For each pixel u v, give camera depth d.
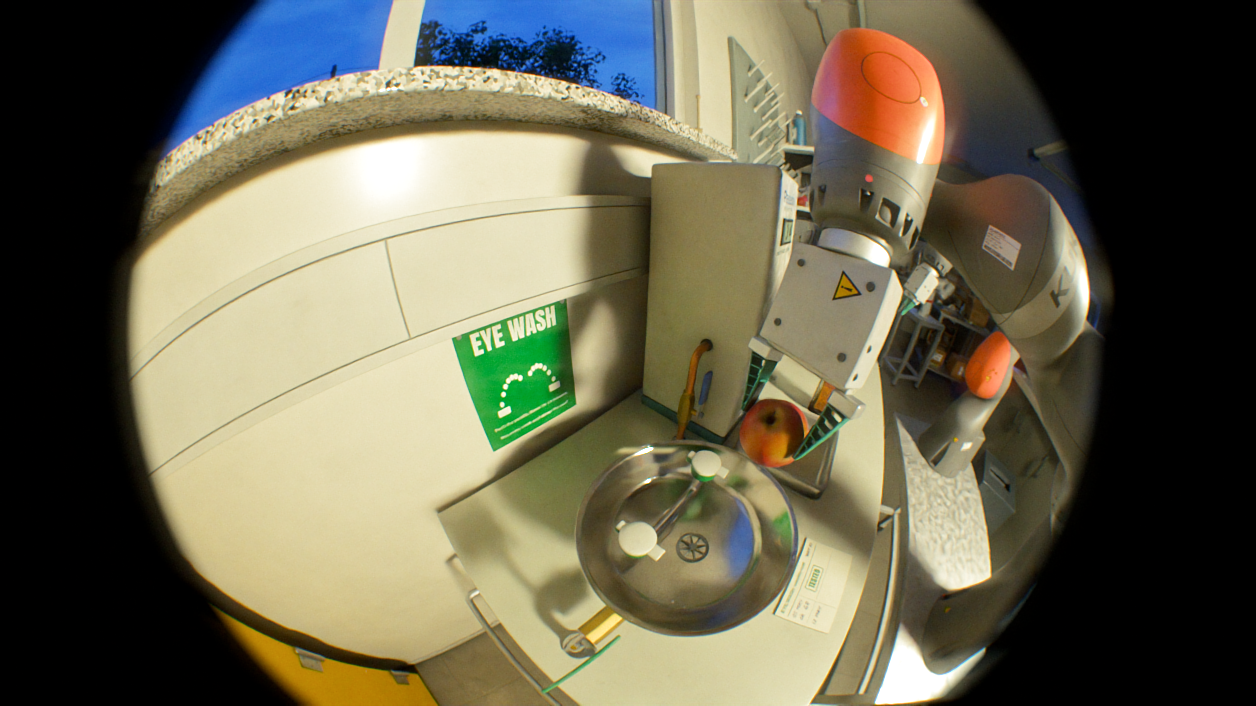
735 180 0.329
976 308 1.179
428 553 0.372
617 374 0.647
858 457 0.426
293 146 0.099
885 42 0.052
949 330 2.412
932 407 1.459
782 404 0.199
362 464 0.261
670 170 0.394
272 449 0.144
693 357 0.439
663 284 0.488
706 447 0.362
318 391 0.178
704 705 0.102
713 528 0.297
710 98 0.562
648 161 0.491
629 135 0.409
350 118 0.122
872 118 0.090
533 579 0.284
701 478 0.294
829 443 0.471
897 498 0.902
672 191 0.407
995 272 0.063
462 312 0.297
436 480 0.366
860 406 0.134
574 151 0.372
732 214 0.353
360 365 0.216
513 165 0.315
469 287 0.294
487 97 0.192
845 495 0.356
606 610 0.217
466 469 0.409
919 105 0.061
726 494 0.330
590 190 0.422
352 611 0.203
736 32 0.539
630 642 0.203
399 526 0.317
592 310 0.520
